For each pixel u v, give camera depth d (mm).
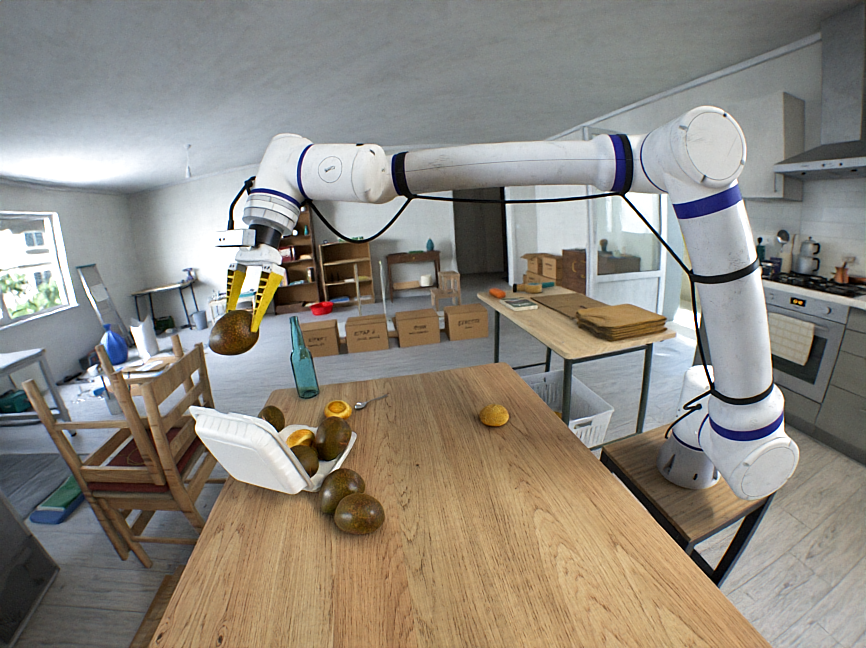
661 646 261
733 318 427
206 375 1211
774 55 1428
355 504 481
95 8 883
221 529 484
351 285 5752
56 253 3049
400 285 5672
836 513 872
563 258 4575
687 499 652
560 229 5280
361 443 769
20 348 2399
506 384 1014
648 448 874
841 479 1013
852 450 1088
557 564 415
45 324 2775
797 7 1012
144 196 4570
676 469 715
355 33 1728
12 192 2285
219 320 486
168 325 4999
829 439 1217
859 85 982
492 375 1082
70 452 792
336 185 502
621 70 2239
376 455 723
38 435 1776
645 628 288
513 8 1525
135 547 928
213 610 332
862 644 470
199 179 4743
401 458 710
